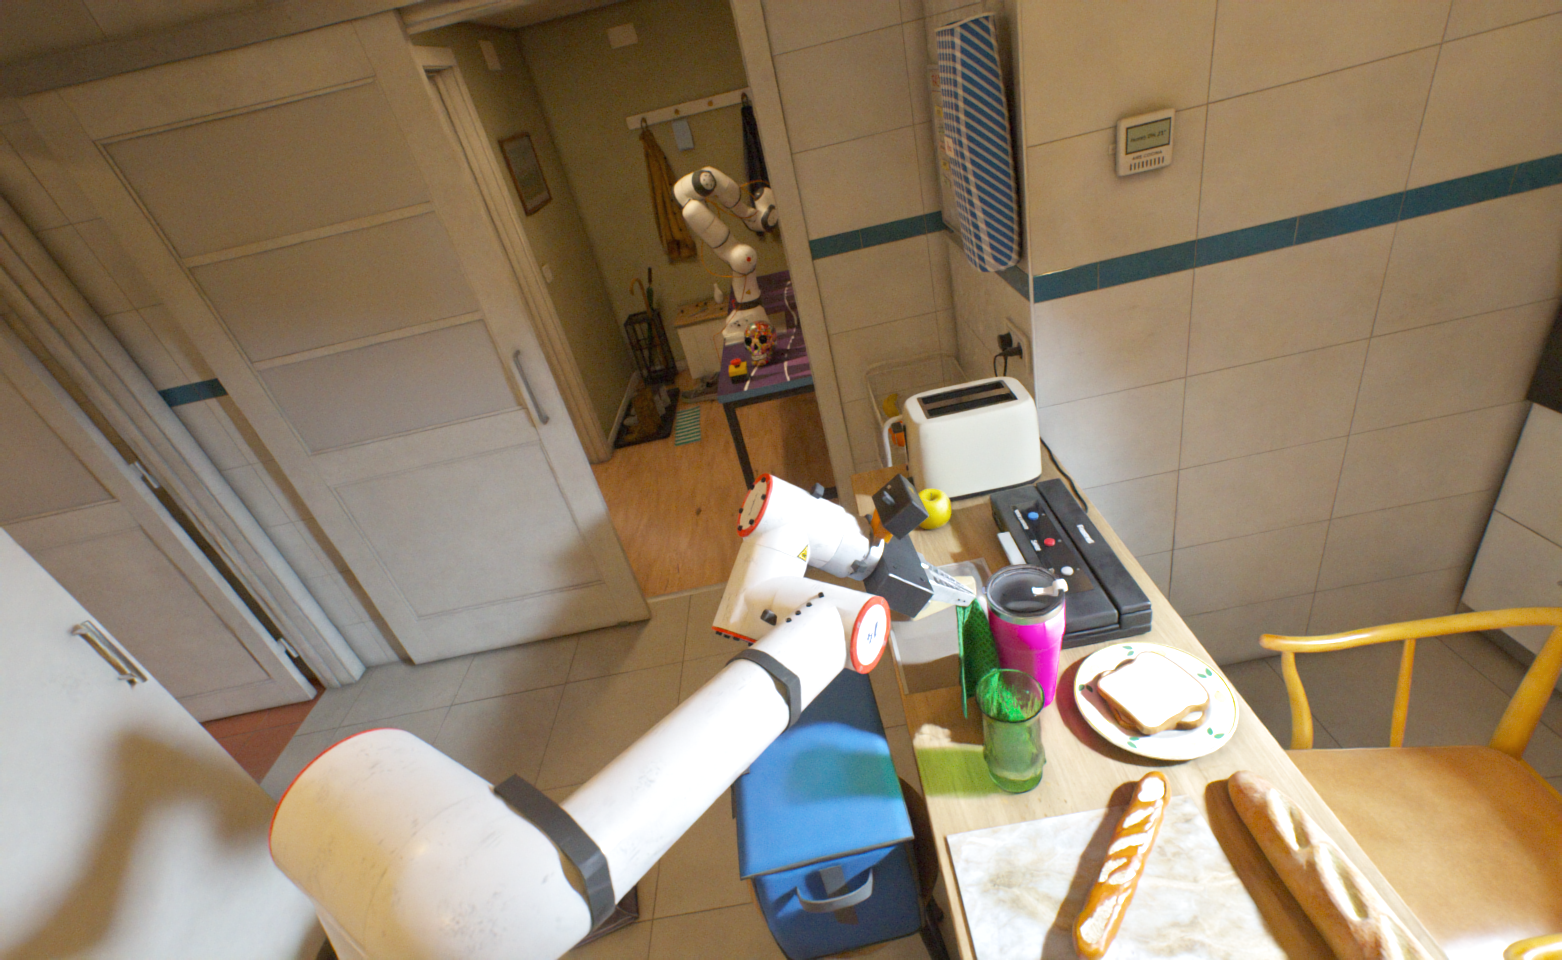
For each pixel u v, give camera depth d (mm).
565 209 4317
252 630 2630
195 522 2454
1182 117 1317
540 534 2590
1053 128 1316
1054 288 1470
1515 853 1137
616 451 4210
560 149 4383
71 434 2208
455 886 423
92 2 1790
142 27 1818
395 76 1840
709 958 1681
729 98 4270
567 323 3925
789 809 958
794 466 3602
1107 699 961
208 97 1849
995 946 758
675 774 517
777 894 924
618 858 466
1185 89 1294
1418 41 1277
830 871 907
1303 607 1959
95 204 1966
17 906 1239
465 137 3235
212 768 1608
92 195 1955
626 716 2397
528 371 2261
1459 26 1269
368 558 2597
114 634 2622
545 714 2486
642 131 4354
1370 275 1488
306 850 477
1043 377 1571
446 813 459
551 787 2209
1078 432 1646
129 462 2420
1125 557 1223
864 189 2082
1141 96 1296
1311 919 716
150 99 1848
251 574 2561
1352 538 1843
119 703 1450
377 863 441
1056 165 1349
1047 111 1301
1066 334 1523
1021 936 760
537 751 2348
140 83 1830
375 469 2414
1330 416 1655
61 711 1353
